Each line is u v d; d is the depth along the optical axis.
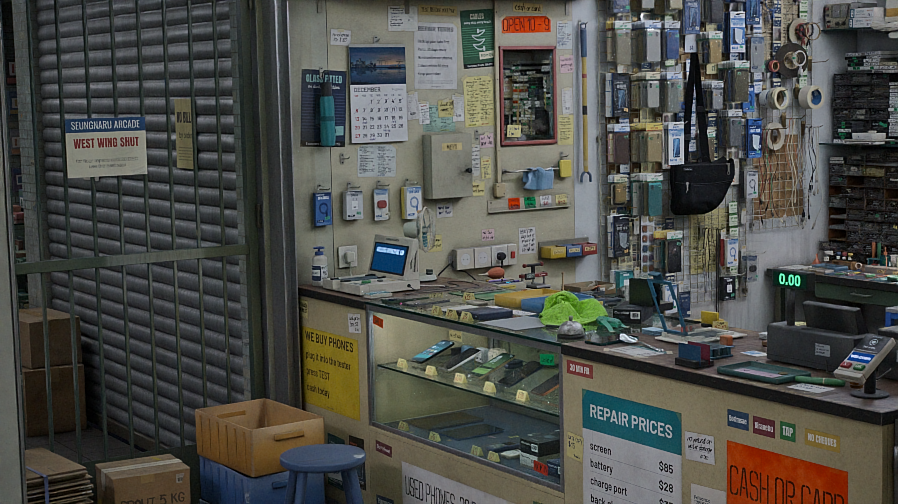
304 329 5.676
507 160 6.286
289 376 5.708
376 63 5.868
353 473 4.925
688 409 3.900
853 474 3.446
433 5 6.012
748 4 6.884
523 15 6.269
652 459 4.037
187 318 6.448
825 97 7.346
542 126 6.363
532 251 6.400
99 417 7.451
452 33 6.074
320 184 5.785
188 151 6.284
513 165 6.305
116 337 7.192
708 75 6.891
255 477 5.132
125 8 6.744
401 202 5.991
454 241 6.167
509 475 4.612
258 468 5.127
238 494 5.197
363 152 5.884
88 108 5.284
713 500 3.848
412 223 5.758
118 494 5.088
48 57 7.680
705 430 3.852
